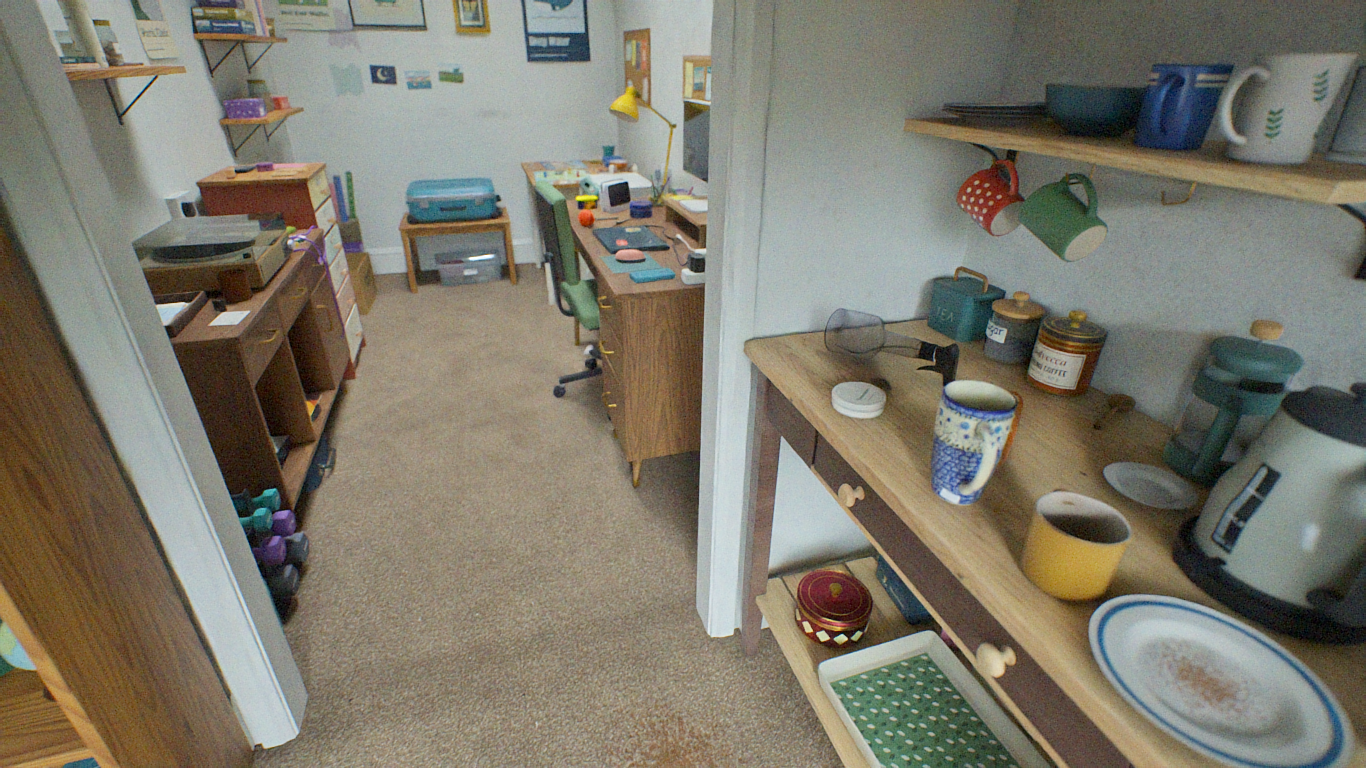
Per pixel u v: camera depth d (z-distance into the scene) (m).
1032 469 0.891
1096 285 1.095
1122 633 0.620
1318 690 0.562
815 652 1.388
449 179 4.191
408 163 4.225
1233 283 0.892
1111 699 0.572
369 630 1.704
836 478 1.043
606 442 2.537
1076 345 1.037
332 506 2.169
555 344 3.390
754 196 1.174
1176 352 0.979
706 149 2.347
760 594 1.533
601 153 4.549
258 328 1.823
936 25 1.148
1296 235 0.816
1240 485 0.664
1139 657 0.606
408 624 1.723
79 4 1.642
